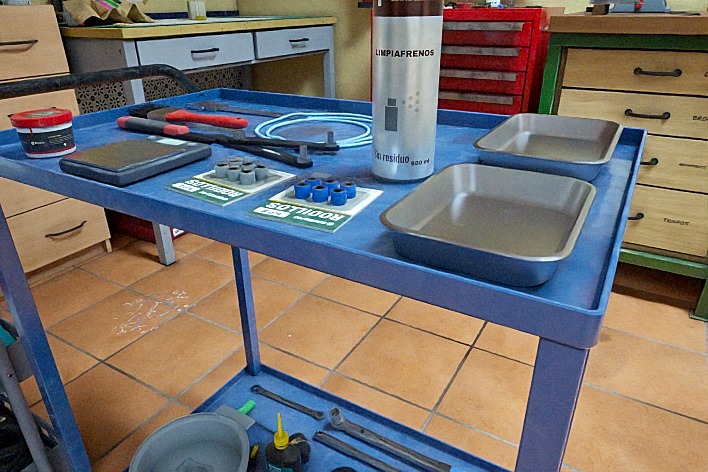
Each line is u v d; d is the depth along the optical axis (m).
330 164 0.555
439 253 0.326
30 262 1.782
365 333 1.549
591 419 1.221
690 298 1.707
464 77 1.838
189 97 0.878
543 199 0.431
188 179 0.507
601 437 1.170
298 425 1.054
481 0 2.189
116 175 0.484
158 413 1.258
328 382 1.351
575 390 0.276
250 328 1.136
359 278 0.322
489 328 1.565
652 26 1.348
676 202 1.525
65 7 1.707
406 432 1.027
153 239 2.139
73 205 1.875
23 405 0.849
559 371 0.276
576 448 1.143
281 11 2.737
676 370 1.378
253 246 0.364
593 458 1.117
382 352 1.464
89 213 1.938
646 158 1.522
